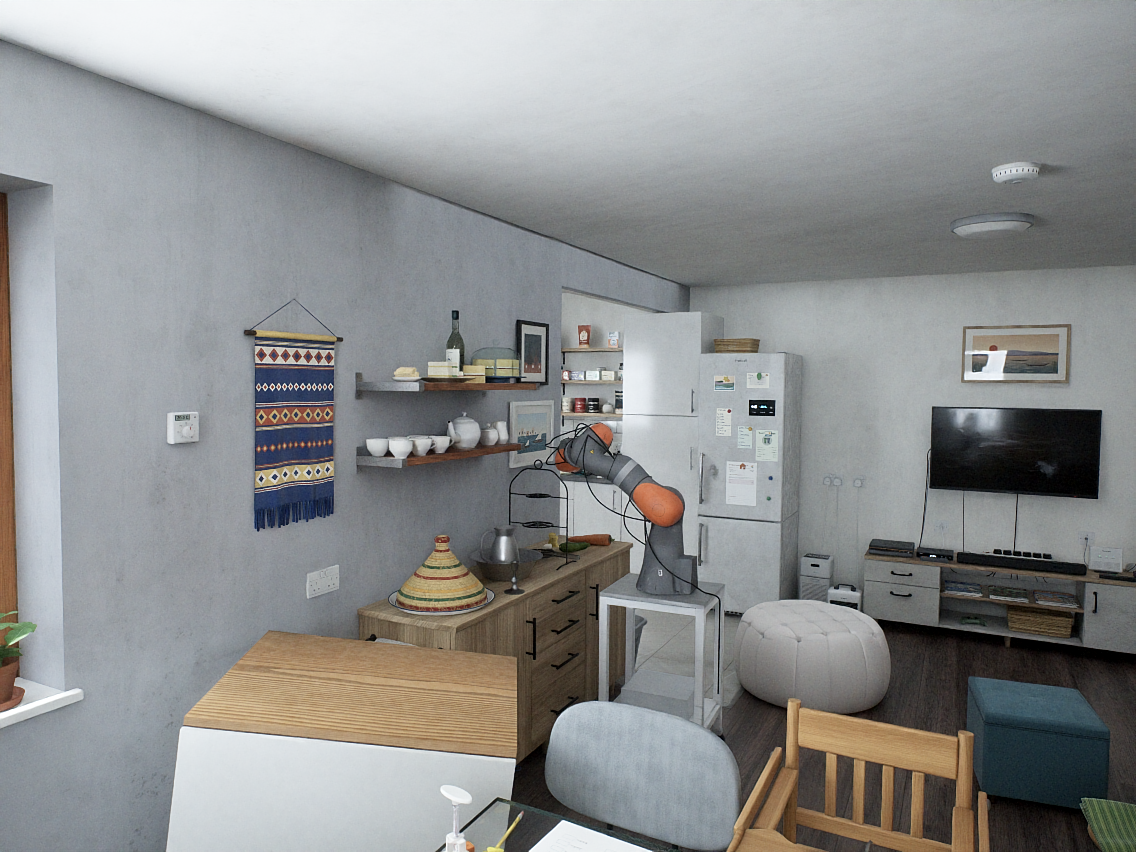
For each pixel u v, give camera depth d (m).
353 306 2.795
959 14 1.600
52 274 1.883
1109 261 4.728
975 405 5.284
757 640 4.007
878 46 1.755
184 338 2.195
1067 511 5.066
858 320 5.603
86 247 1.943
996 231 3.502
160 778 2.169
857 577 5.639
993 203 3.254
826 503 5.731
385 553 2.991
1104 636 4.599
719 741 1.761
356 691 2.022
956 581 5.239
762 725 3.733
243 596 2.403
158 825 2.168
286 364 2.509
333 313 2.707
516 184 3.011
